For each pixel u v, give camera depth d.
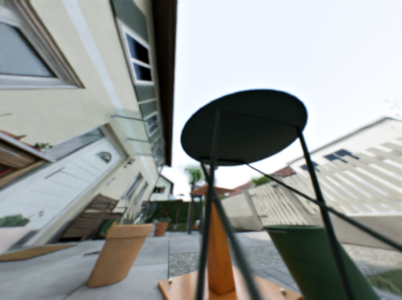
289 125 0.389
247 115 0.349
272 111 0.349
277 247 0.407
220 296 0.371
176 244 1.170
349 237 1.041
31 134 0.988
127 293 0.413
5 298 0.400
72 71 1.212
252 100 0.315
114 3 1.434
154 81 3.297
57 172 1.380
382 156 0.982
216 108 0.336
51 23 0.954
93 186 2.003
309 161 0.336
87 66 1.326
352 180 1.120
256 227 2.165
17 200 1.090
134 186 3.929
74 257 0.828
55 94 1.090
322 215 0.279
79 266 0.665
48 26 0.941
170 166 9.116
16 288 0.459
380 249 0.861
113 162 2.454
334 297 0.270
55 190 1.411
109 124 1.905
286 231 0.385
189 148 0.526
